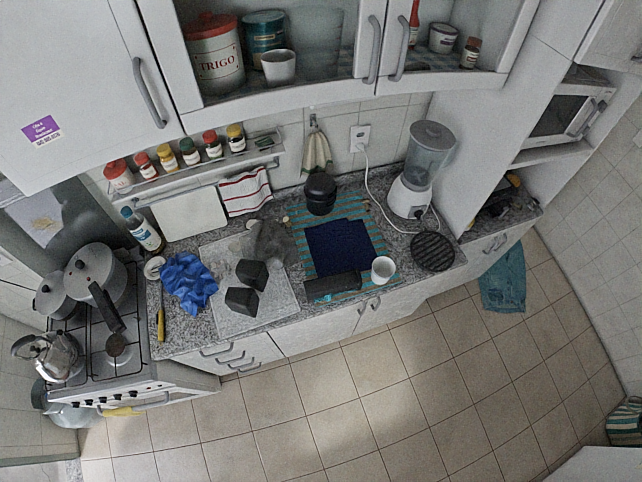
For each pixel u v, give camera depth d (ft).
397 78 1.655
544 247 6.870
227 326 2.978
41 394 3.702
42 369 2.252
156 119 1.366
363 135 3.358
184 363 3.531
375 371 5.419
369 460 4.568
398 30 1.454
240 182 3.116
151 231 3.148
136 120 1.416
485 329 5.797
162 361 3.107
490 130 2.447
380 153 3.772
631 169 3.993
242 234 3.559
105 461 4.236
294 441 4.748
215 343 2.904
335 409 5.058
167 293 3.164
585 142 2.743
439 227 3.632
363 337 5.765
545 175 3.618
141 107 1.365
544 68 1.634
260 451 4.633
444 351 5.589
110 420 4.681
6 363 3.358
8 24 0.689
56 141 1.267
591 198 5.144
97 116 1.282
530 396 4.998
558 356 5.386
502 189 3.599
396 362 5.502
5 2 0.618
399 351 5.613
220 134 2.741
